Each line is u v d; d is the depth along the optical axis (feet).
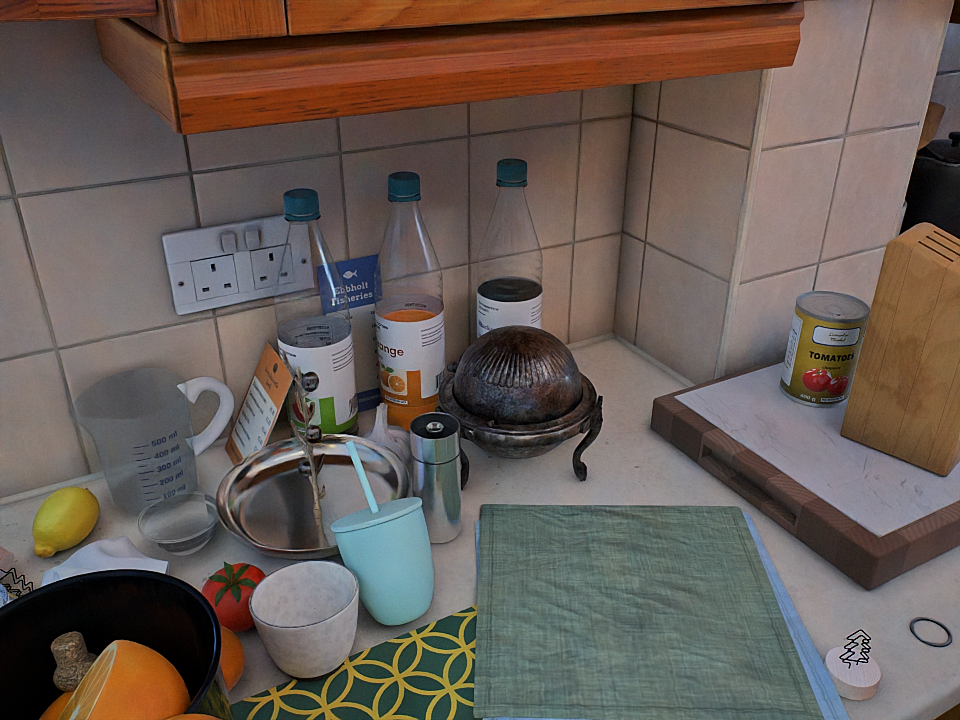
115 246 2.636
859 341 2.969
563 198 3.417
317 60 1.701
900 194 3.404
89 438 2.859
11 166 2.404
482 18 1.771
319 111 1.749
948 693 2.153
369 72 1.763
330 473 2.824
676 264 3.395
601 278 3.705
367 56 1.748
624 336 3.821
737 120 2.935
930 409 2.641
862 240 3.409
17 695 1.833
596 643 2.232
